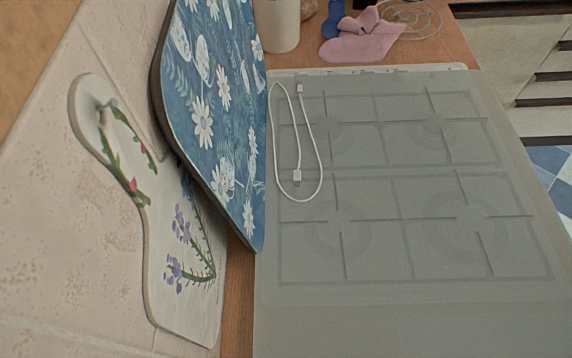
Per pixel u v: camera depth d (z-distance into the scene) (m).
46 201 0.155
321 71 0.839
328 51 0.887
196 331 0.367
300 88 0.746
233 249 0.600
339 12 0.971
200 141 0.365
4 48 0.111
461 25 1.144
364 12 0.952
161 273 0.275
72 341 0.170
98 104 0.192
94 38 0.199
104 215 0.204
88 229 0.187
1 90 0.109
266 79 0.771
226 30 0.525
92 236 0.190
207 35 0.430
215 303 0.459
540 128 1.606
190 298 0.349
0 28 0.110
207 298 0.418
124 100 0.233
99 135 0.192
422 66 0.832
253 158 0.612
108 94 0.203
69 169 0.172
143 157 0.249
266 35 0.850
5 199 0.133
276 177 0.622
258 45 0.738
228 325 0.532
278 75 0.838
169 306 0.290
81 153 0.183
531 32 1.170
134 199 0.239
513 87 1.384
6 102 0.111
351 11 0.989
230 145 0.476
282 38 0.852
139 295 0.247
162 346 0.287
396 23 0.913
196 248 0.378
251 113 0.638
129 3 0.245
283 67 0.864
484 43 1.205
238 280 0.570
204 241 0.413
